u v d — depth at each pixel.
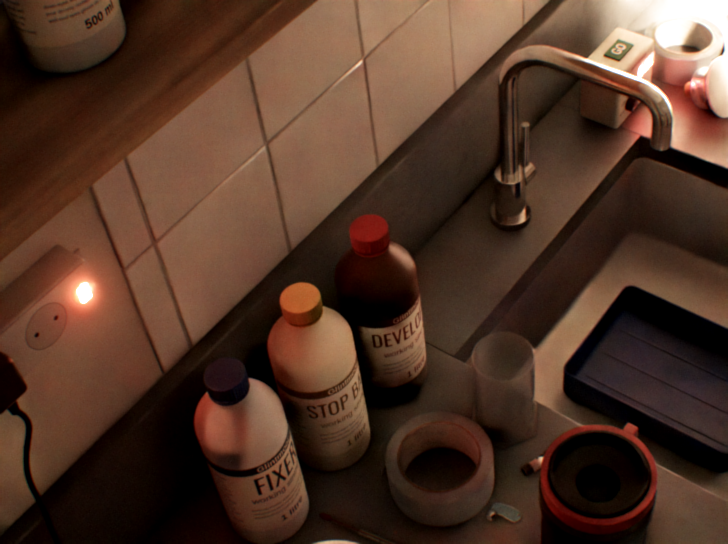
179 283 1.049
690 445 1.328
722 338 1.436
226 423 1.000
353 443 1.160
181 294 1.058
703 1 1.676
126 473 1.072
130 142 0.664
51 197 0.630
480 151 1.413
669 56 1.523
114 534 1.096
